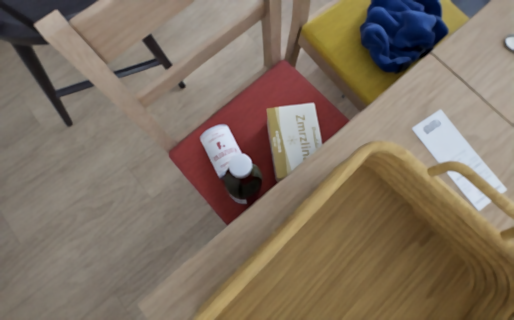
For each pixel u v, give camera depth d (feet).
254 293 1.258
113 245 3.662
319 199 1.033
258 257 0.985
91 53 1.358
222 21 4.520
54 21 1.209
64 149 3.974
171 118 4.103
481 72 1.571
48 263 3.600
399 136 1.474
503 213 1.380
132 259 3.621
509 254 1.005
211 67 4.314
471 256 1.230
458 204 1.038
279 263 1.290
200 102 4.169
